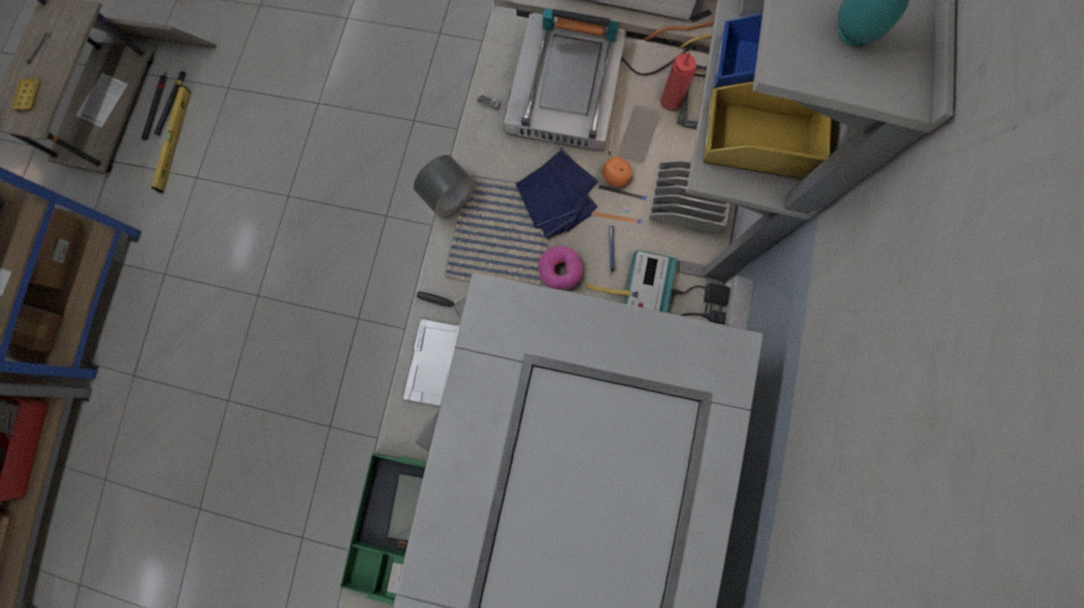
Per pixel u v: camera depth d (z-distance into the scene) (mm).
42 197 1677
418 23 2309
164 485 1987
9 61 2300
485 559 743
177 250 2142
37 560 1933
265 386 2051
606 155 1374
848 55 575
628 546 750
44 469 1878
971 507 419
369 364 2065
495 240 1333
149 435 2018
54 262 1918
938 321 515
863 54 575
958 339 481
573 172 1362
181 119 2224
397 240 2146
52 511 1966
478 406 779
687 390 781
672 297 1313
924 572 454
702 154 874
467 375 786
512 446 769
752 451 922
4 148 2225
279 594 1923
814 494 682
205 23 2318
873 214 684
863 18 524
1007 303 429
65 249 1959
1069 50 400
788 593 684
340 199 2175
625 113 1393
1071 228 376
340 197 2177
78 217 2021
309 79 2266
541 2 1449
